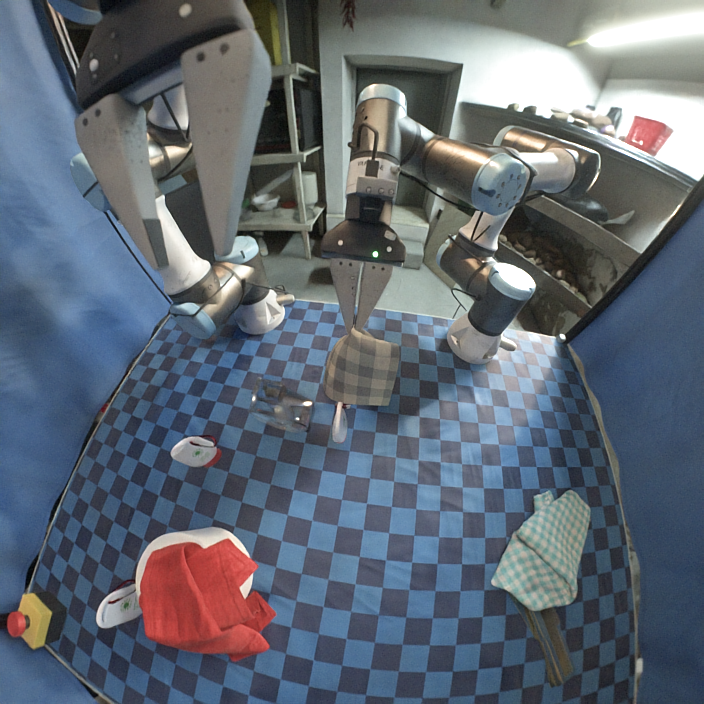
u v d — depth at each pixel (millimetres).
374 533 301
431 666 181
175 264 283
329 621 226
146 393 431
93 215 314
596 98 742
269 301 502
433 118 1447
